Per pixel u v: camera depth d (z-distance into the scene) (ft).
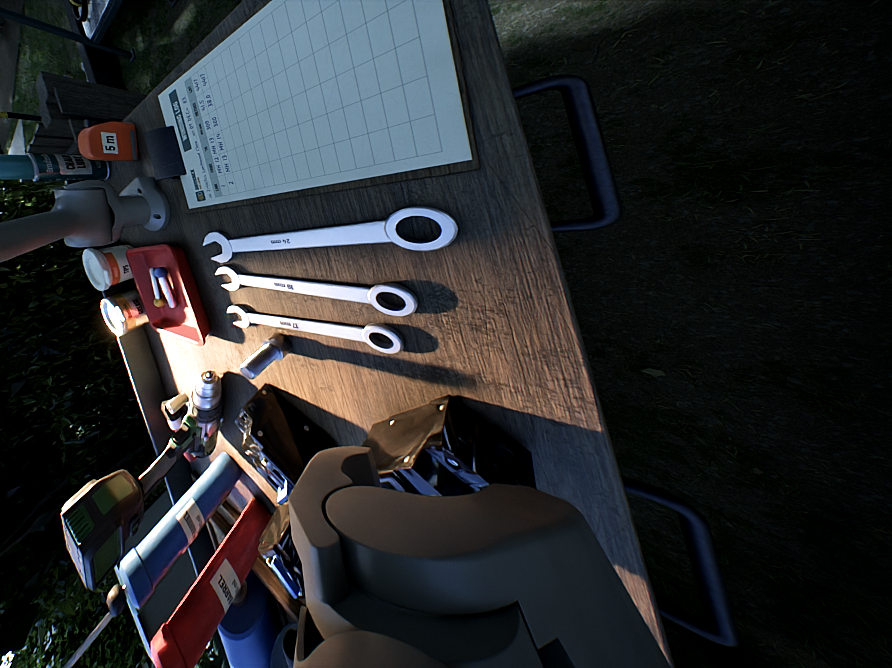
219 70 0.872
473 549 0.264
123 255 1.644
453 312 0.597
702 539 0.593
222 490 1.363
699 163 1.573
